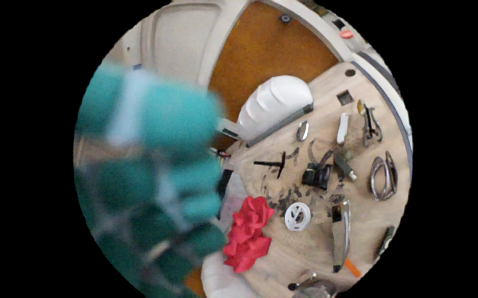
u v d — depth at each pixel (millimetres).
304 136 428
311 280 116
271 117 620
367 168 152
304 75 442
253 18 189
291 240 297
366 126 124
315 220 259
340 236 99
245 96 758
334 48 172
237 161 1160
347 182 209
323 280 82
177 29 203
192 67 558
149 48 224
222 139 1609
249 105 673
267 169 631
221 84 686
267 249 363
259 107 606
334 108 303
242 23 228
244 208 679
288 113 544
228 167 1398
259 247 392
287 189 438
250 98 715
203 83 682
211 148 2078
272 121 647
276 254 312
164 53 352
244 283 299
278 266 262
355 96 198
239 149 1238
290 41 277
